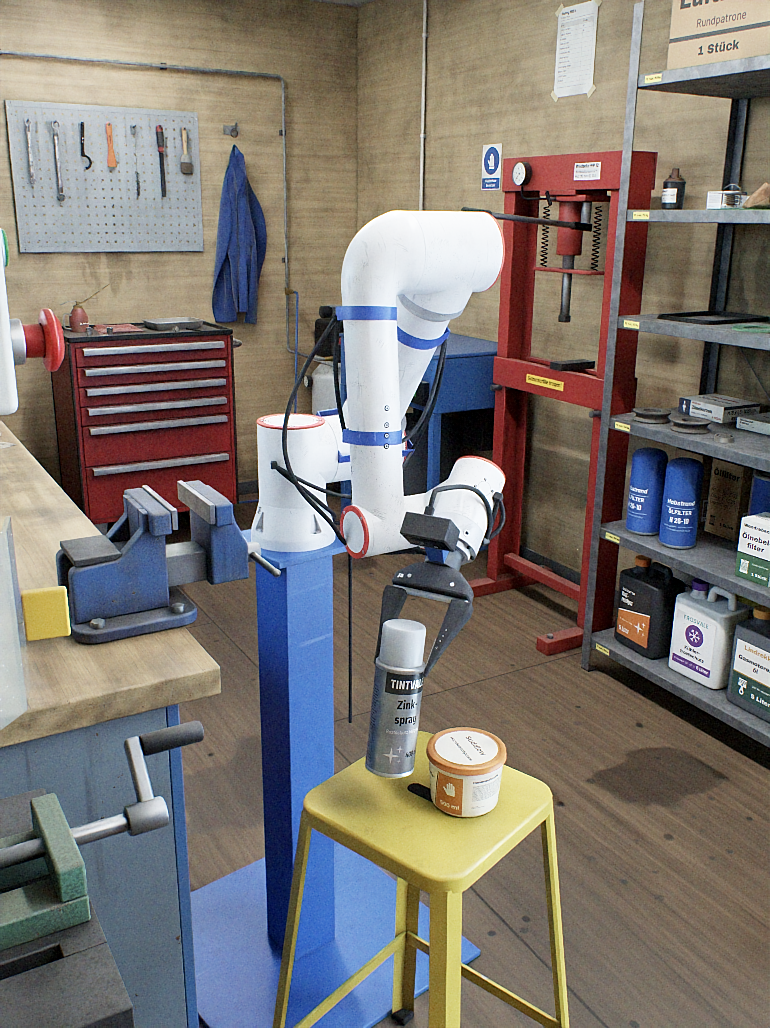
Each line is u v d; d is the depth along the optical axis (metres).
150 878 1.250
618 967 1.881
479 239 1.351
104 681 1.151
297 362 4.967
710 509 2.907
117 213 4.296
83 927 0.672
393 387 1.339
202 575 1.363
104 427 3.869
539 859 2.195
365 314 1.302
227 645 3.261
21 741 1.088
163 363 3.943
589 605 3.049
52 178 4.120
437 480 3.700
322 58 4.599
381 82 4.528
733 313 2.804
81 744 1.148
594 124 3.357
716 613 2.686
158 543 1.289
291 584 1.631
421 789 1.338
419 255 1.301
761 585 2.506
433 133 4.217
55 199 4.149
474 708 2.865
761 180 2.801
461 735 1.323
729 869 2.169
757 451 2.461
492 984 1.558
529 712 2.846
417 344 1.465
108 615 1.280
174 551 1.349
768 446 2.517
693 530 2.758
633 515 2.884
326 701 1.752
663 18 3.027
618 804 2.405
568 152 3.491
